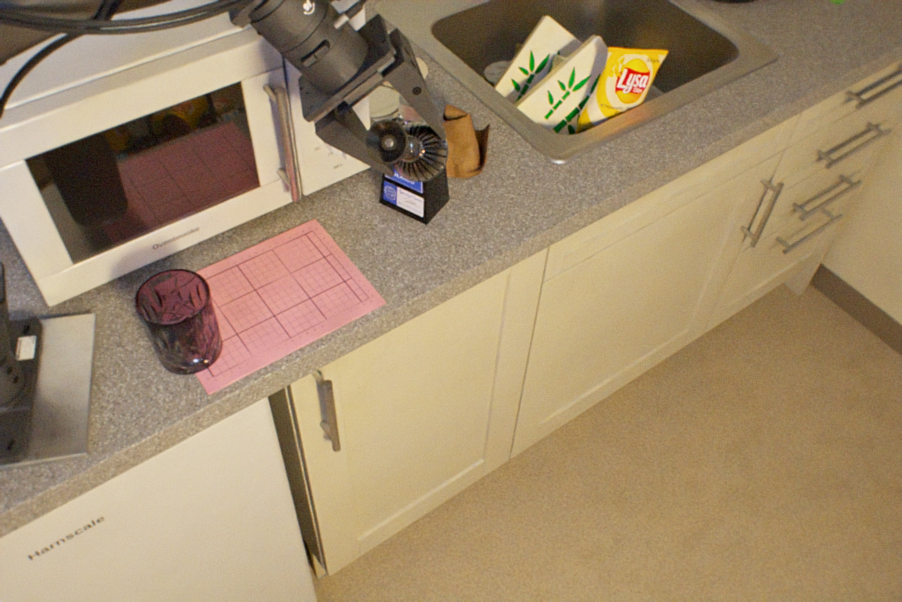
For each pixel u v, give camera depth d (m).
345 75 0.737
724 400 2.062
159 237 1.033
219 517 1.158
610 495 1.888
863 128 1.752
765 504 1.888
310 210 1.144
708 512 1.870
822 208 1.770
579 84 1.334
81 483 0.895
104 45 0.912
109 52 0.905
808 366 2.138
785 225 1.839
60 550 0.986
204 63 0.909
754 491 1.908
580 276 1.388
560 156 1.228
